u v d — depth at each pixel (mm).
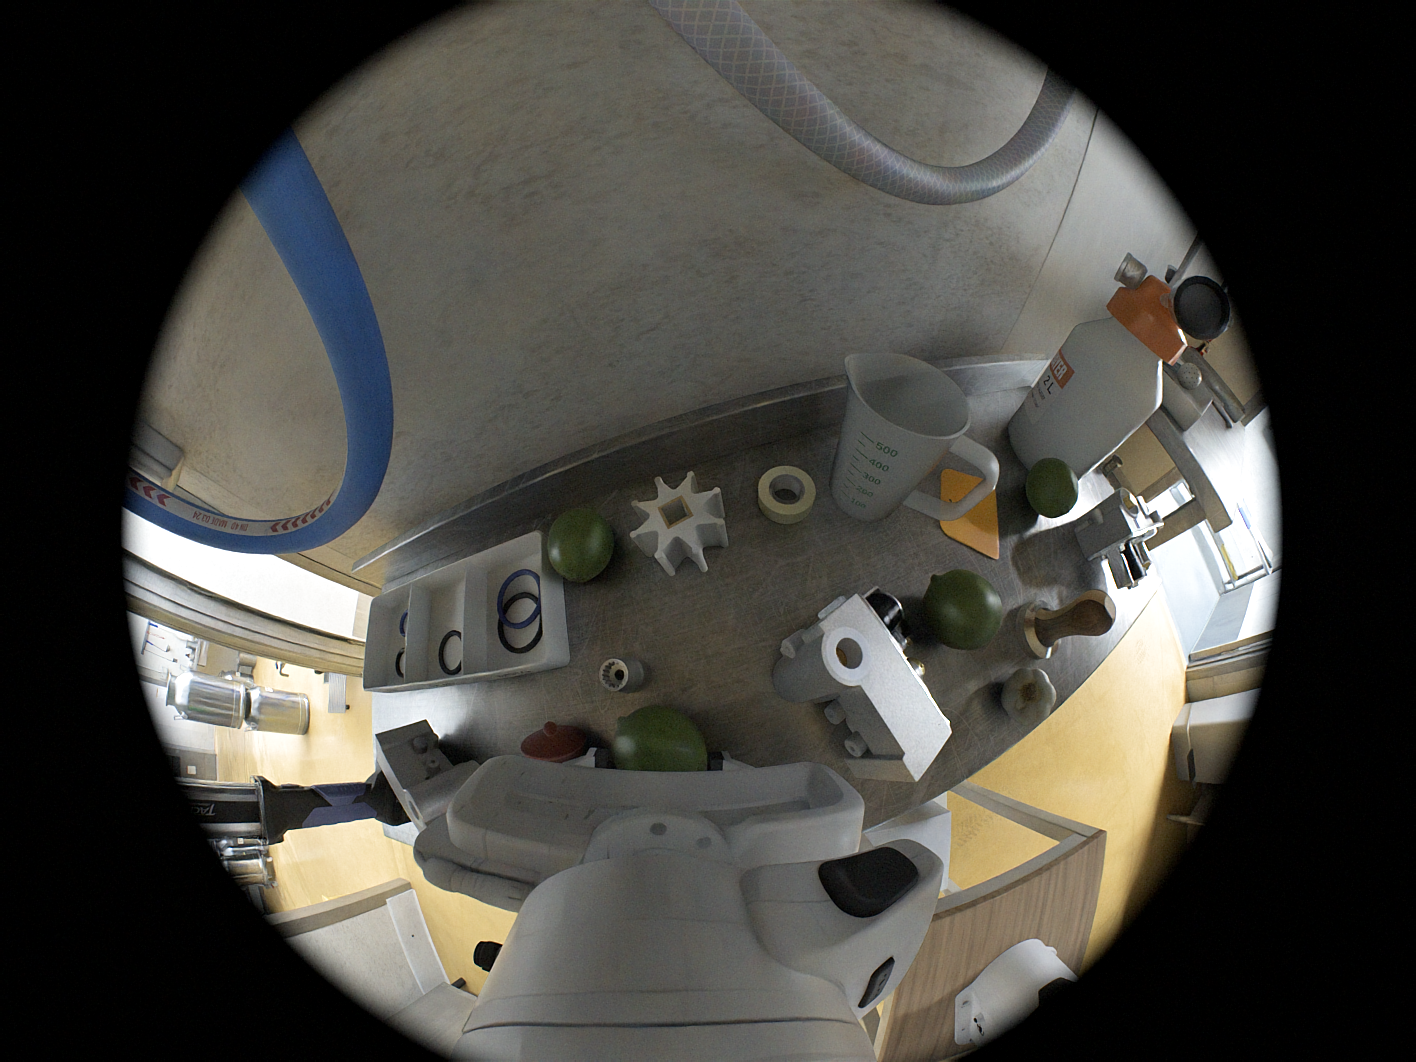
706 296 225
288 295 71
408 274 123
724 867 54
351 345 93
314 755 887
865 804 167
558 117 78
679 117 95
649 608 267
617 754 170
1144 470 619
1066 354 160
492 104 55
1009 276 205
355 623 913
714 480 316
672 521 280
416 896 542
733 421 286
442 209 99
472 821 71
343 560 339
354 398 114
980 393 317
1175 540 615
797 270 214
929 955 117
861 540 262
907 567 244
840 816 86
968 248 183
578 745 194
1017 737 155
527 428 293
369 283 110
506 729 231
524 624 263
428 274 131
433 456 272
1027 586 208
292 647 576
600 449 280
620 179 127
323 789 109
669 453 303
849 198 154
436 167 74
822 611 220
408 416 219
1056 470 194
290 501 204
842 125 60
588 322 218
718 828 92
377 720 244
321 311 67
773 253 197
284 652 563
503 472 333
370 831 689
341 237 54
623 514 315
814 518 280
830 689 155
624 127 95
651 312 227
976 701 181
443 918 505
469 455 292
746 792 122
